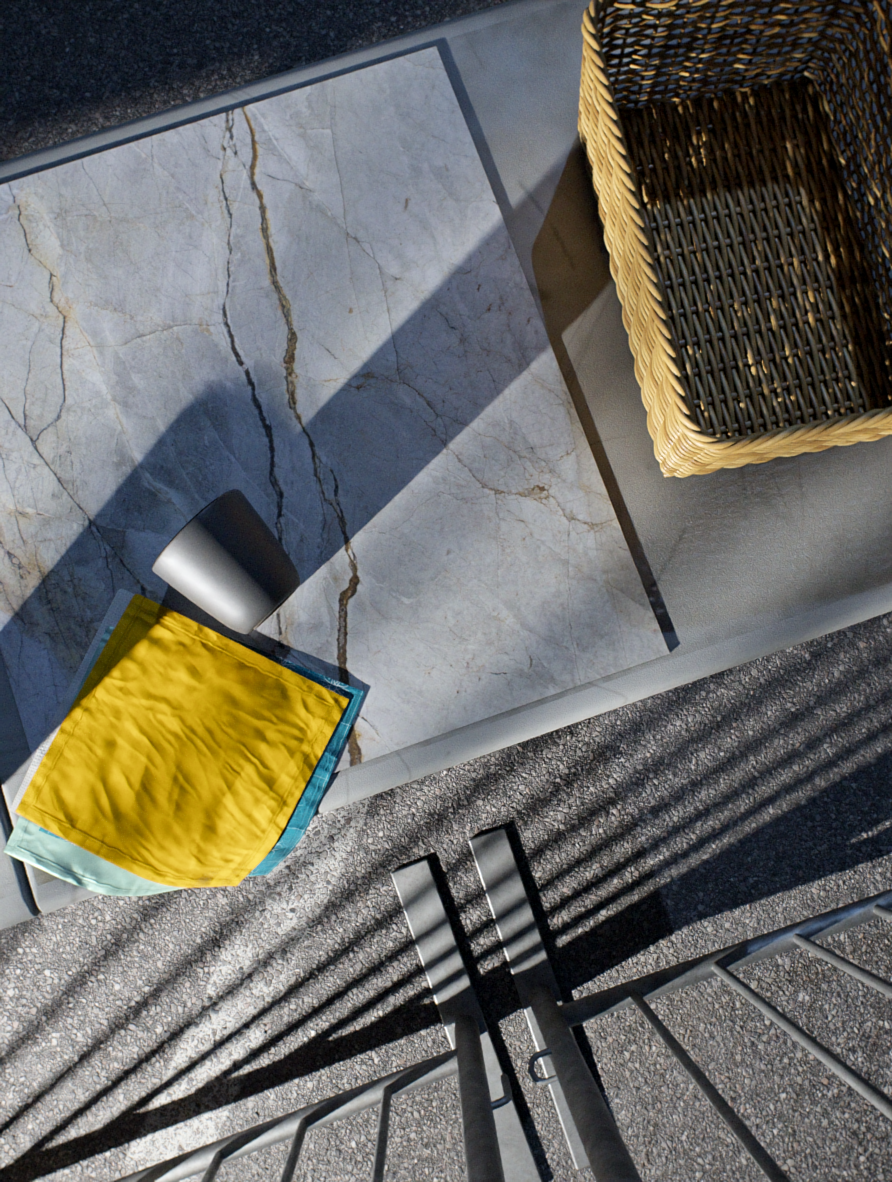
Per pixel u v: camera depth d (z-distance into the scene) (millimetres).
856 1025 1411
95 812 714
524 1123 1390
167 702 725
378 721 729
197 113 796
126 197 784
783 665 1480
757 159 786
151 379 763
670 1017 1411
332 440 758
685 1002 1414
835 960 1152
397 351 768
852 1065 1403
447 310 773
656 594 745
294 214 783
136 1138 1384
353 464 755
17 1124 1386
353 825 1444
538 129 796
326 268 777
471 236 781
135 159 788
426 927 1414
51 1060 1398
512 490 753
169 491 751
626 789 1454
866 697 1474
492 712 730
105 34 1614
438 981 1404
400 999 1412
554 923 1427
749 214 782
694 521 753
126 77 1604
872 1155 1387
